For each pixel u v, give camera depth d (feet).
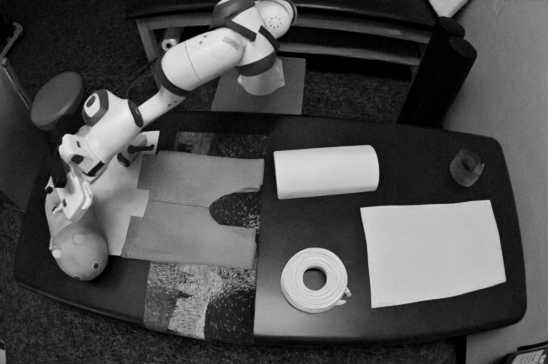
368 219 3.258
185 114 3.824
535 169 3.379
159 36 8.238
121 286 2.885
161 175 3.419
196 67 2.172
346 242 3.166
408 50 6.568
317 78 7.476
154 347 4.801
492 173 3.565
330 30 6.727
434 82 4.582
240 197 3.349
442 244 3.141
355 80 7.497
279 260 3.076
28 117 5.321
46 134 6.128
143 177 3.414
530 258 3.321
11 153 4.888
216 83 7.352
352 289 2.959
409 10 5.060
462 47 3.903
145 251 3.023
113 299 2.821
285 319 2.830
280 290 2.948
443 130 3.838
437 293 2.910
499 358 3.457
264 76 4.015
